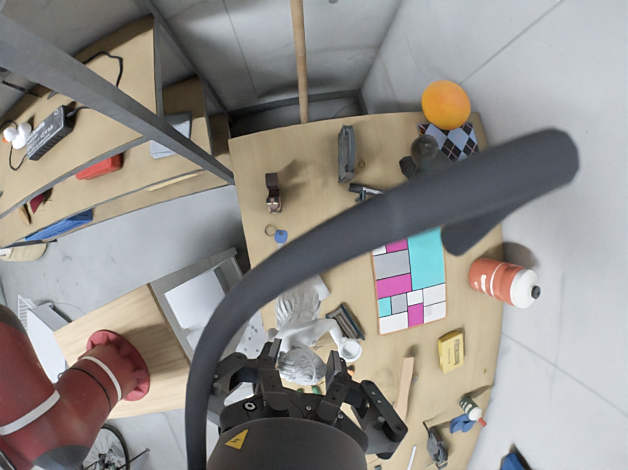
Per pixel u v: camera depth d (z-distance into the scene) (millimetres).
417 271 464
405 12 498
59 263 1545
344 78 1022
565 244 252
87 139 484
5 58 117
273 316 505
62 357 1355
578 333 213
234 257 1287
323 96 1206
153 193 1265
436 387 489
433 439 466
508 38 227
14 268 1629
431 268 460
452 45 395
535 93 232
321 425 89
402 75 698
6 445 179
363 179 460
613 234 139
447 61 444
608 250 152
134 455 1714
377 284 475
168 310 564
